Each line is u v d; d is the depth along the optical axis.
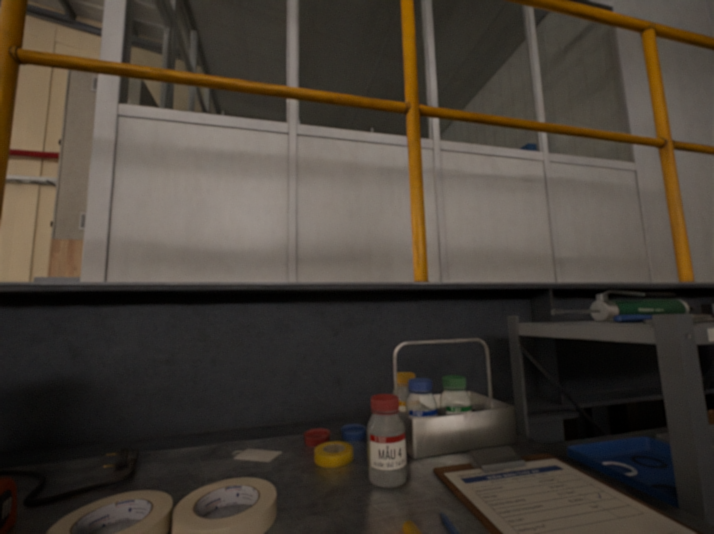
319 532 0.401
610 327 0.629
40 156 6.071
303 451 0.646
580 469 0.537
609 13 1.306
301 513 0.441
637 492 0.471
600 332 0.648
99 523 0.420
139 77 0.861
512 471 0.535
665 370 0.536
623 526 0.392
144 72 0.854
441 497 0.471
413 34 1.067
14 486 0.425
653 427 8.489
